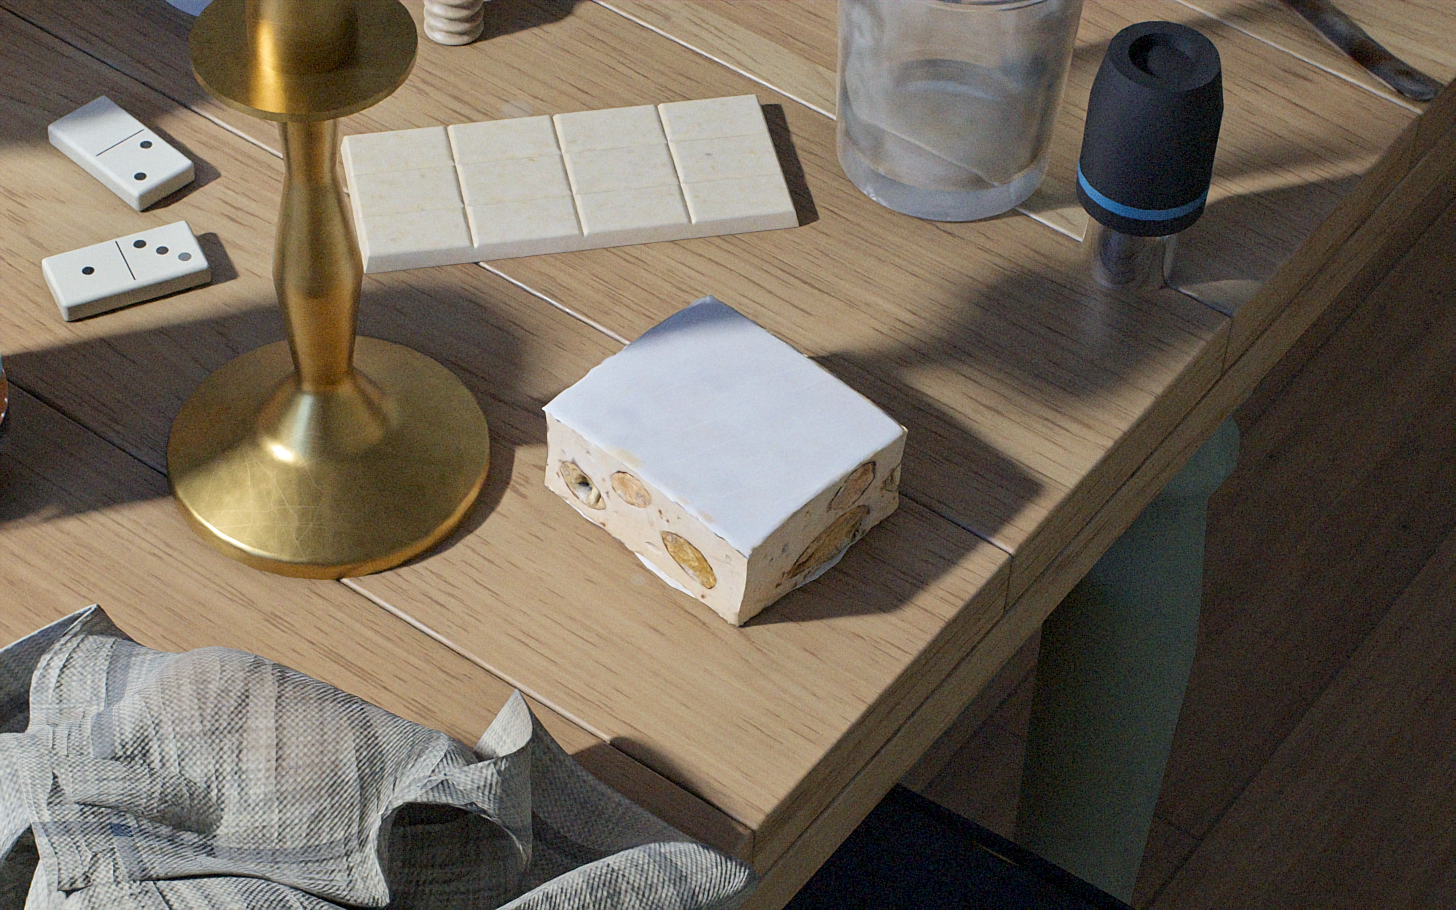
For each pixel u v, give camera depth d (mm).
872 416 936
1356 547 2015
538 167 1044
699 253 1029
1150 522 1322
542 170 1043
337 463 936
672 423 930
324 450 935
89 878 769
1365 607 1982
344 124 1065
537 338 1001
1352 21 1123
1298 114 1088
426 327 1002
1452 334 2149
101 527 941
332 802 819
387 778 824
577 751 892
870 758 932
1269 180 1064
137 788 802
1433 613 1981
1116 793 1440
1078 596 1366
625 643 919
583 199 1034
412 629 920
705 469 918
